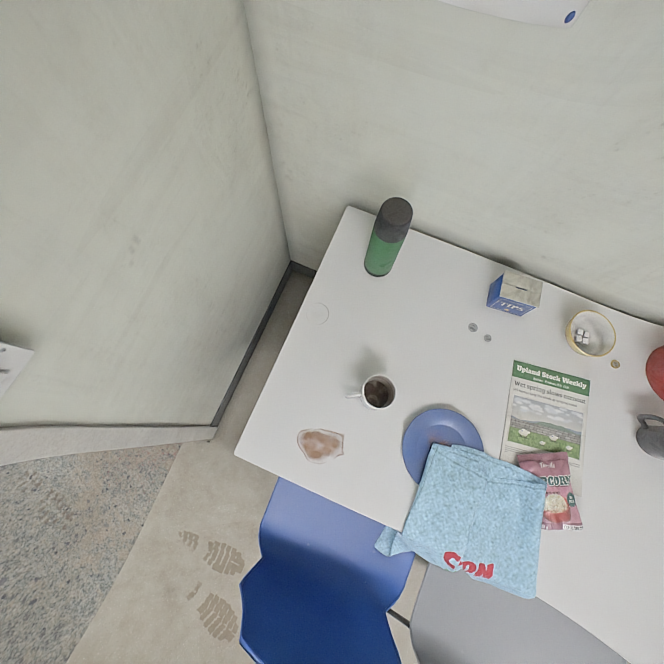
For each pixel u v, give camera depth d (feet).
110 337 2.262
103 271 1.981
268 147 3.360
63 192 1.558
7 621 4.818
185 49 1.903
